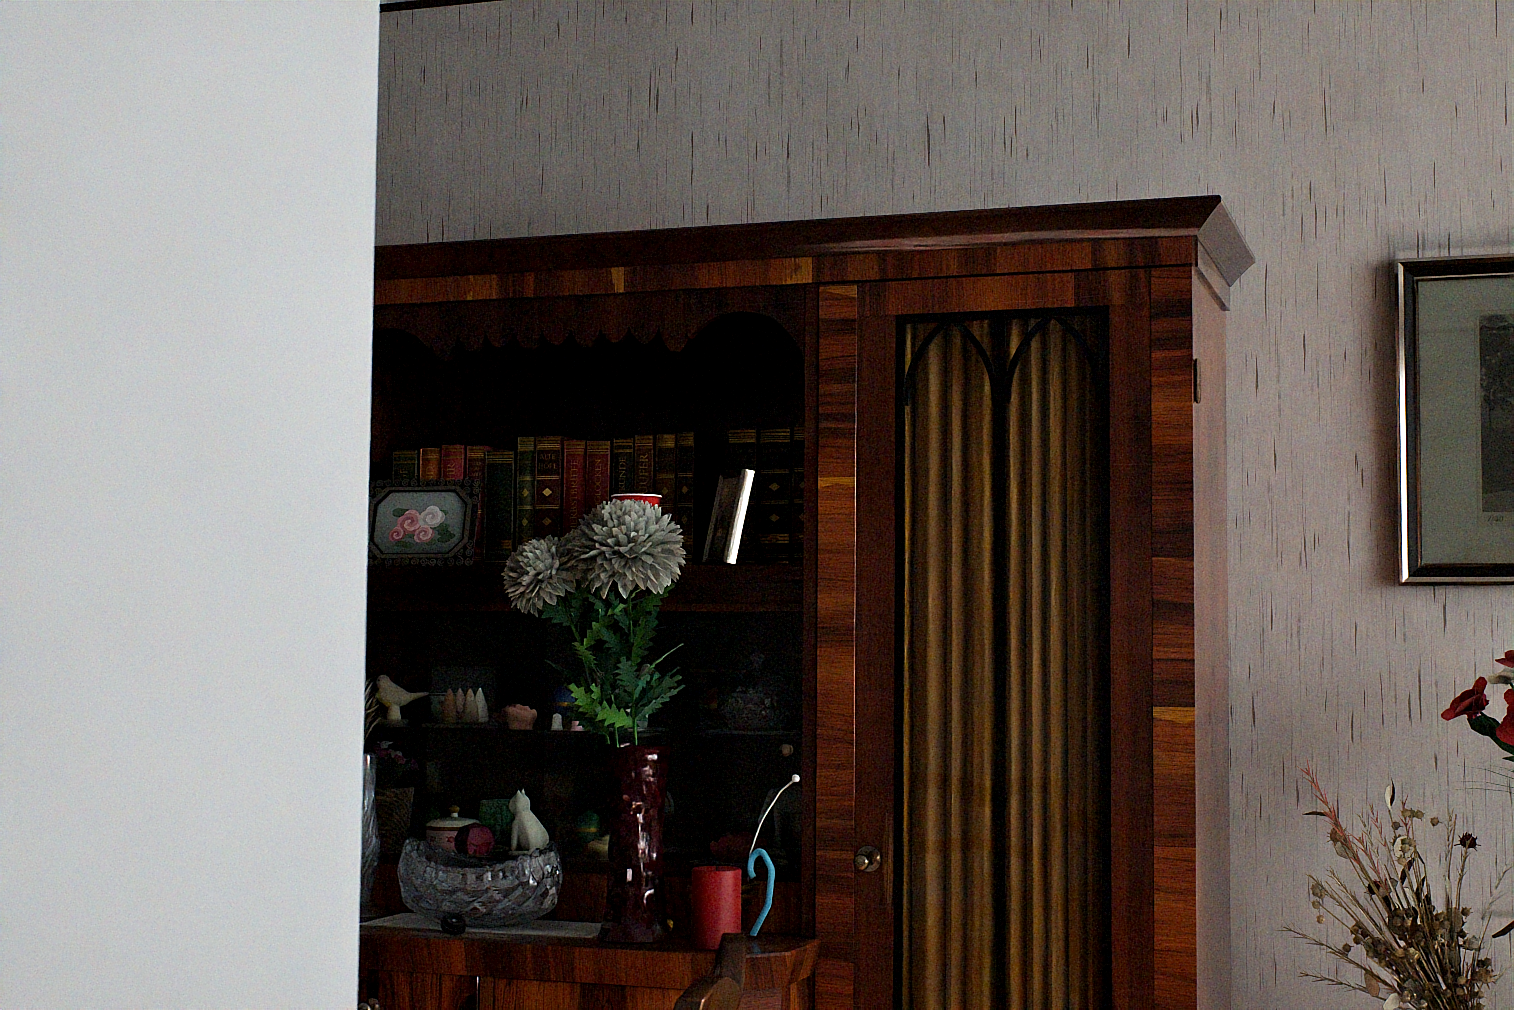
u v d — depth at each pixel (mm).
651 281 3233
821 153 3661
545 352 3752
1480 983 2966
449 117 3902
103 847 717
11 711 673
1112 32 3510
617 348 3708
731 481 3245
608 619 3030
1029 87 3550
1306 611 3342
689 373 3660
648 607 3030
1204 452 3086
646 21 3787
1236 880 3347
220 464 789
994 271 3060
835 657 3099
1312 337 3370
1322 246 3375
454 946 3028
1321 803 3314
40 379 689
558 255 3265
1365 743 3299
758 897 3142
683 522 3348
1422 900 2967
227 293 795
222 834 786
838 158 3650
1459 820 3246
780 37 3701
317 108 860
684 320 3224
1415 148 3339
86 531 711
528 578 3012
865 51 3648
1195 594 2951
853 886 3066
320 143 862
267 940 815
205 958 775
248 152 811
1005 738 3014
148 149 748
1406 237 3334
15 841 674
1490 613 3253
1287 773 3334
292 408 838
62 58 703
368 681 3315
